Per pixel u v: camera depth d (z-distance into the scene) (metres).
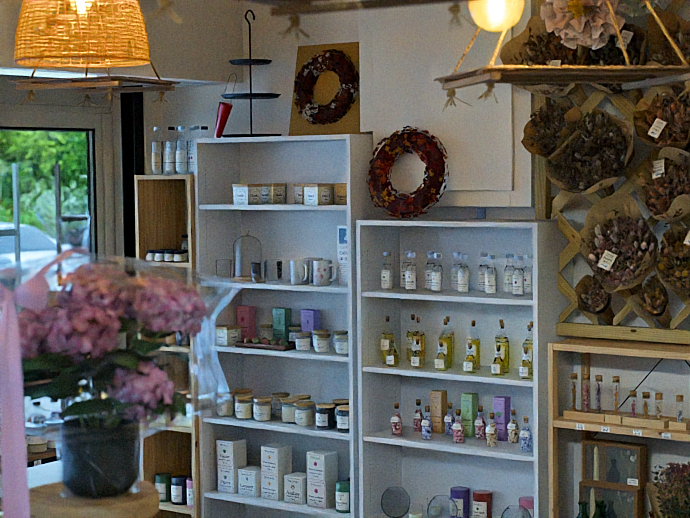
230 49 5.992
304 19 5.854
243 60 5.767
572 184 4.842
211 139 5.821
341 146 5.774
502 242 5.360
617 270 4.788
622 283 4.741
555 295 5.088
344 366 5.832
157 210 6.158
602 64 4.792
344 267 5.577
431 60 5.341
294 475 5.768
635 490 4.937
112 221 6.408
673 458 5.016
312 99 5.743
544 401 5.042
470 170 5.270
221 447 5.954
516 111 5.164
